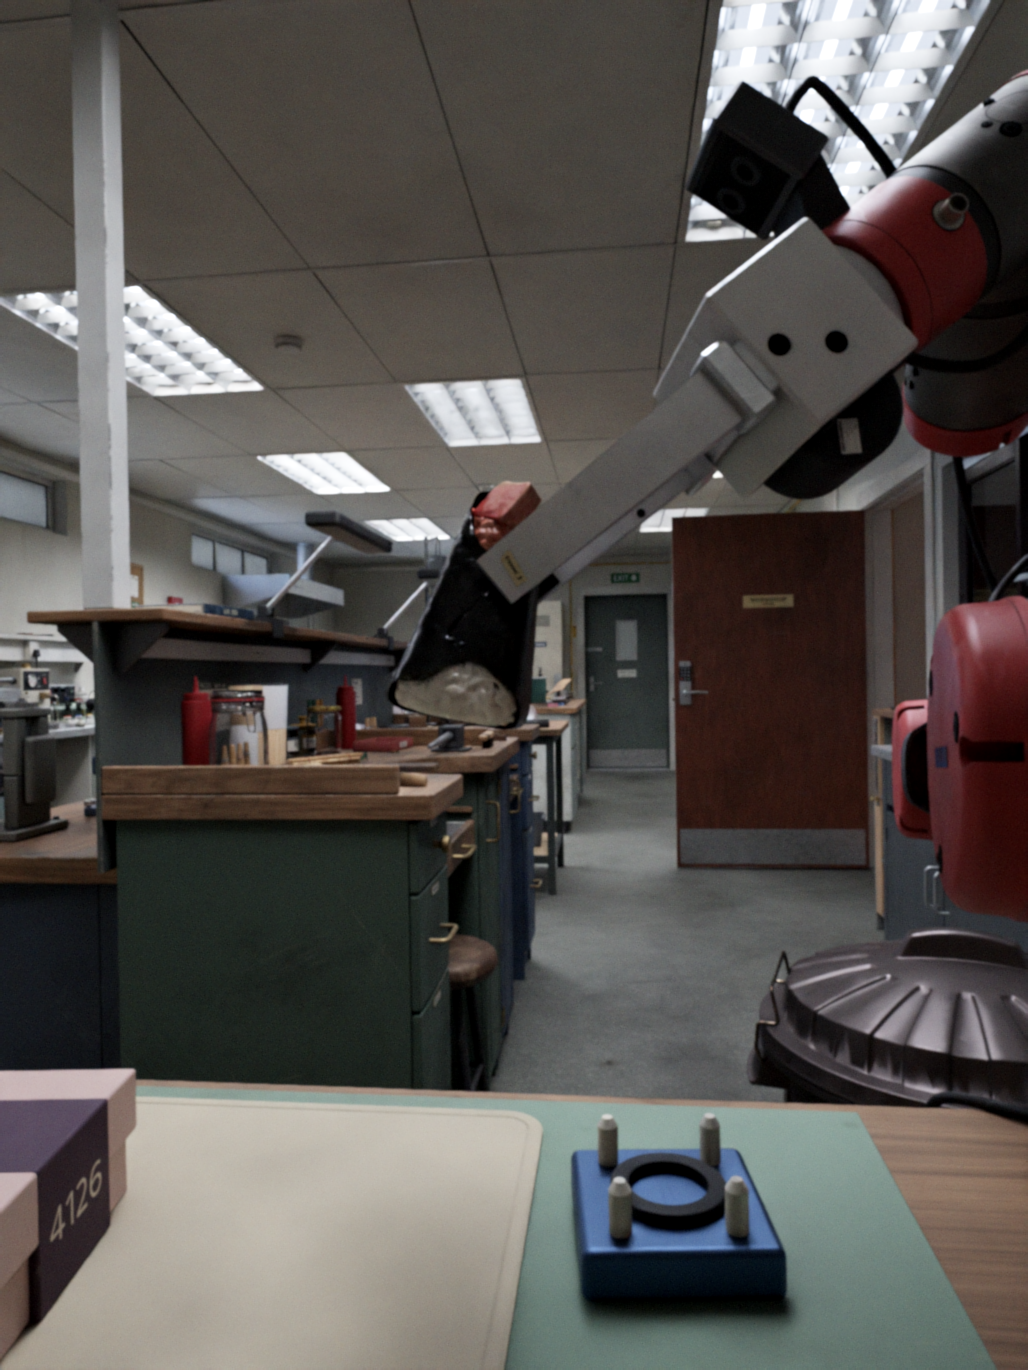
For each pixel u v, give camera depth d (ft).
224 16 6.204
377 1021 5.221
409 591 36.054
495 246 9.589
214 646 6.702
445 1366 0.818
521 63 6.718
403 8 6.154
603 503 1.039
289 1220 1.042
